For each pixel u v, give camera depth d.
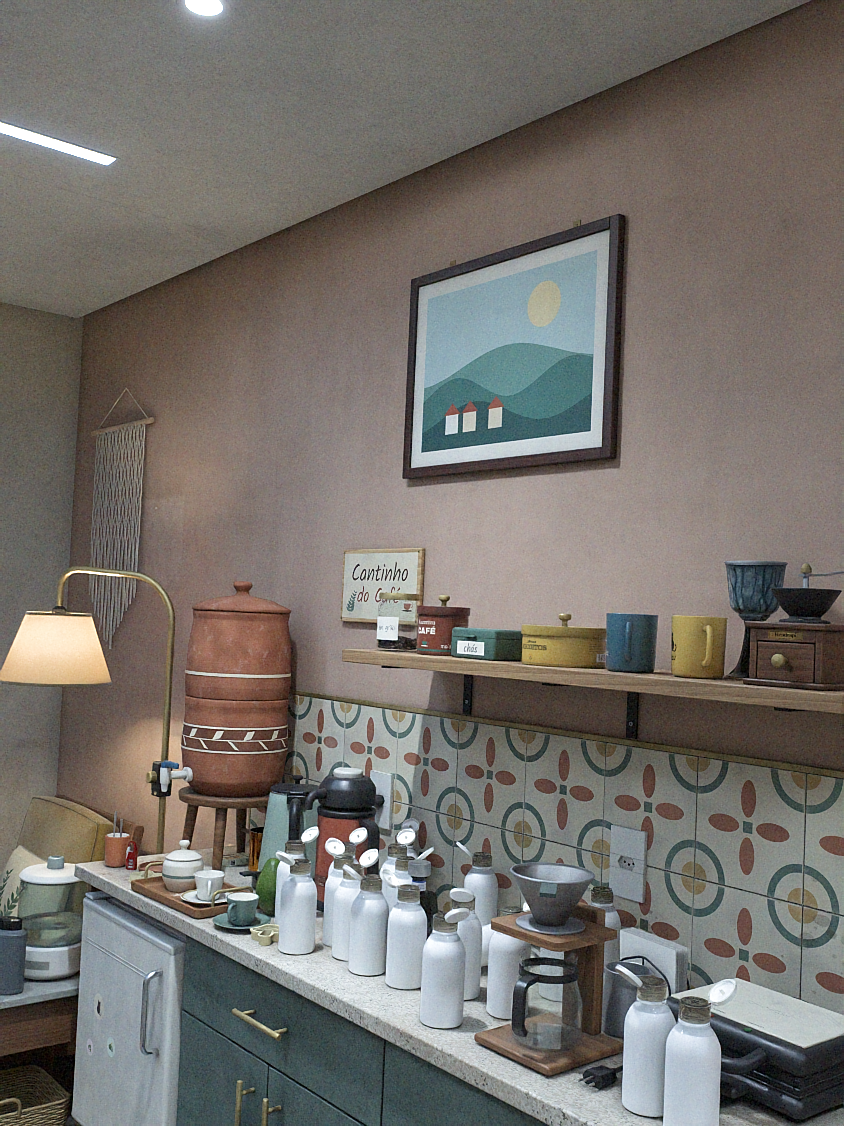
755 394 1.805
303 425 2.821
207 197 2.684
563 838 2.052
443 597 2.109
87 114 2.252
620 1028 1.648
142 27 1.900
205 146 2.385
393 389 2.544
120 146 2.404
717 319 1.871
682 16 1.792
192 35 1.920
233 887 2.356
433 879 2.321
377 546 2.554
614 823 1.962
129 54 1.997
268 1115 1.934
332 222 2.776
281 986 1.927
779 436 1.766
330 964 1.932
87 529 3.814
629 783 1.942
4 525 3.770
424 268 2.483
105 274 3.360
